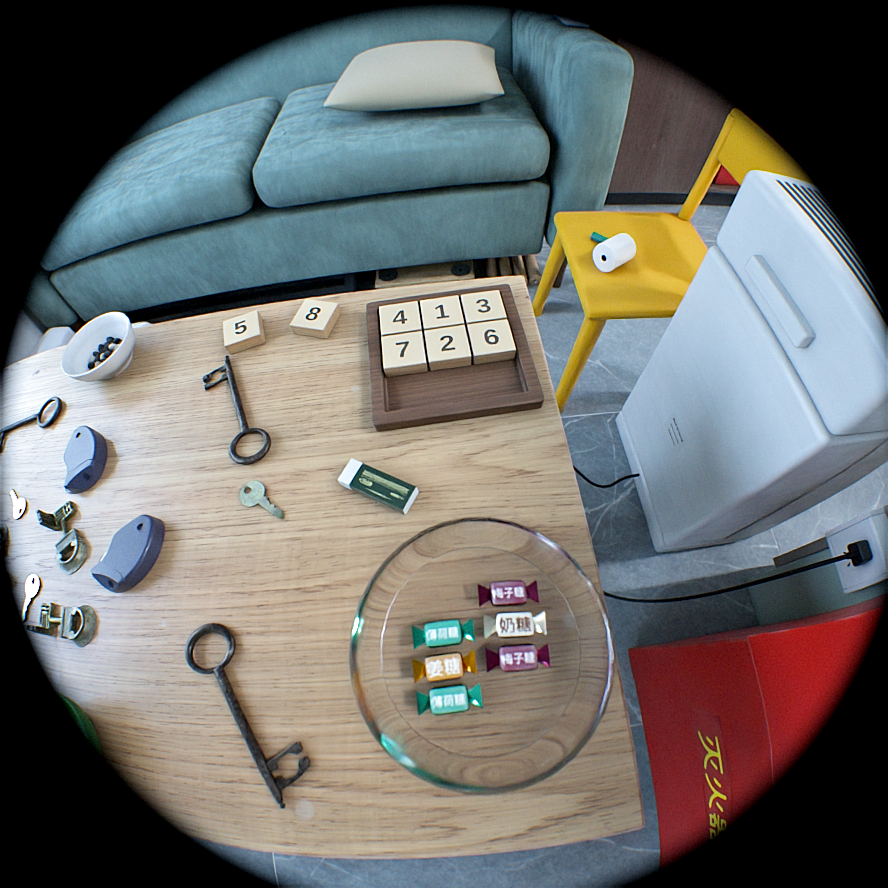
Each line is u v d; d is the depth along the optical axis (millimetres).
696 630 665
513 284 428
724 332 470
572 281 1065
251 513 323
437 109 742
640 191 1139
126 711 255
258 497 326
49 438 372
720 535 646
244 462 339
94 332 407
